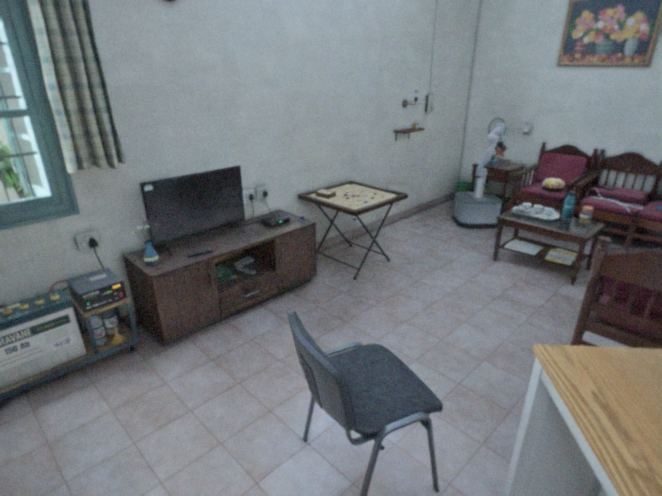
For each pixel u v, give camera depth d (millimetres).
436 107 4944
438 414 2260
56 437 2130
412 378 1859
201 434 2144
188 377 2534
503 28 4855
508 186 5346
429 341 2853
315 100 3637
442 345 2812
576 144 4666
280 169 3586
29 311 2319
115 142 2568
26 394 2408
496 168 4909
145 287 2686
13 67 2192
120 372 2577
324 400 1553
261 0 3024
